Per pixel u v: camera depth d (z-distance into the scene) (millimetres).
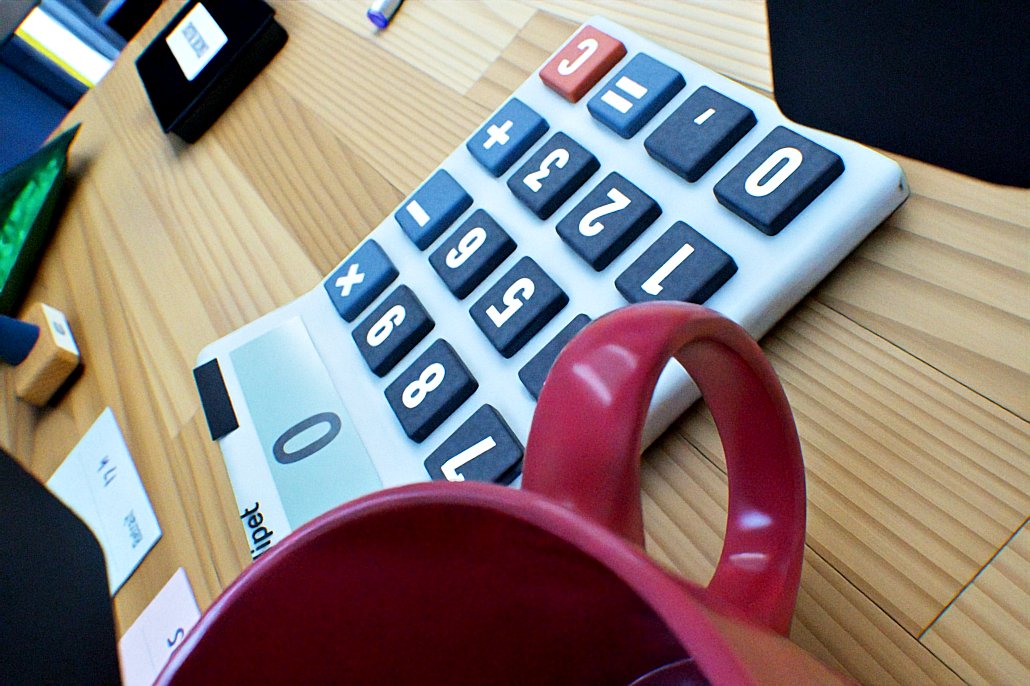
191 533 257
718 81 198
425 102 301
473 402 189
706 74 201
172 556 257
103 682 54
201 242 353
